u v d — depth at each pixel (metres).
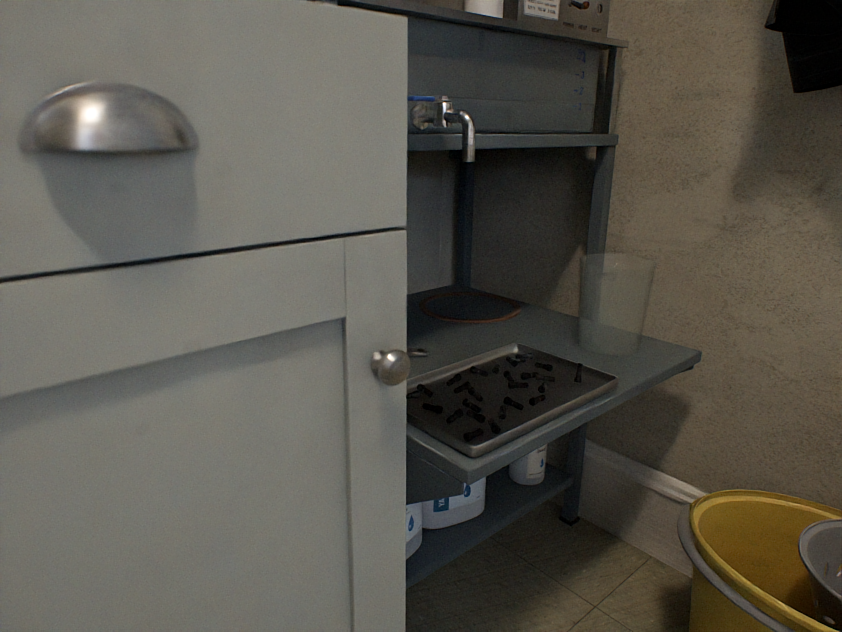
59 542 0.416
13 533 0.395
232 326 0.457
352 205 0.505
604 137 1.031
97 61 0.359
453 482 0.664
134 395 0.428
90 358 0.395
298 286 0.488
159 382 0.438
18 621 0.410
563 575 1.138
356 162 0.498
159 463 0.452
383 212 0.529
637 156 1.074
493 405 0.782
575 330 1.086
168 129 0.373
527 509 1.153
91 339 0.393
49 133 0.339
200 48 0.396
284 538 0.549
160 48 0.380
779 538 0.944
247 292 0.459
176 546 0.477
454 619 1.034
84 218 0.374
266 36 0.424
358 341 0.543
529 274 1.309
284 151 0.453
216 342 0.452
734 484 1.055
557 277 1.255
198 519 0.485
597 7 1.000
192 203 0.416
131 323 0.407
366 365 0.556
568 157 1.180
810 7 0.764
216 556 0.504
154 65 0.380
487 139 0.843
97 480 0.424
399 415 0.601
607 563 1.170
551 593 1.094
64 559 0.421
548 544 1.222
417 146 0.762
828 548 0.830
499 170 1.317
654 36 1.012
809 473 0.960
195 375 0.455
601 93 1.103
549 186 1.227
